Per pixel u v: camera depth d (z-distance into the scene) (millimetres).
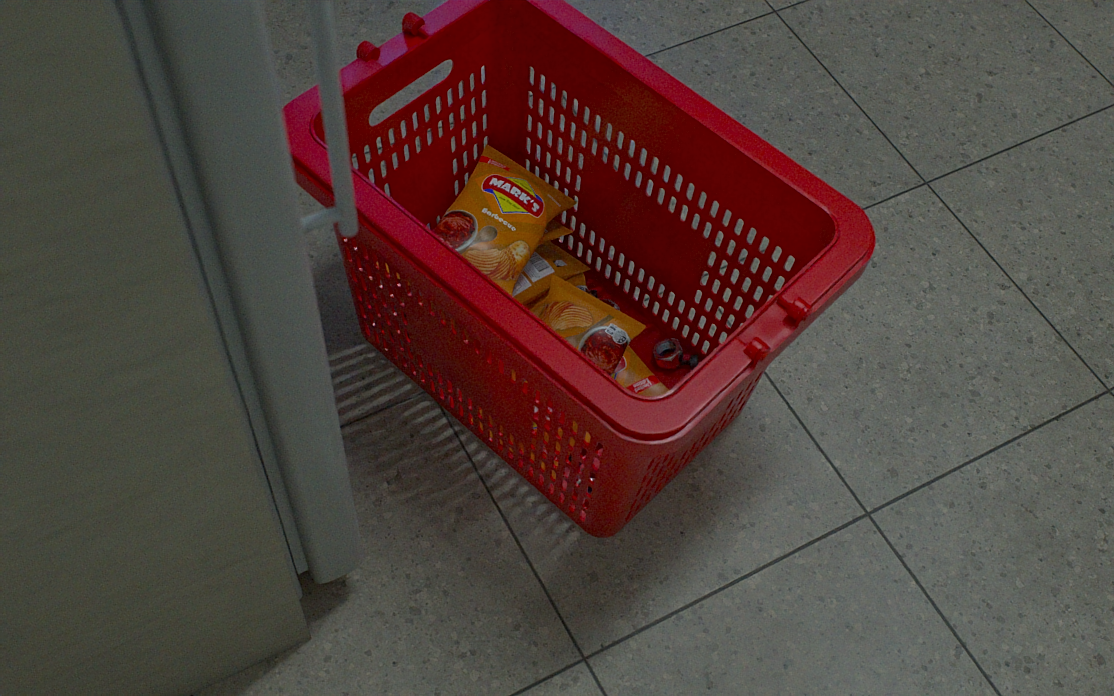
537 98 1252
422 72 1156
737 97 1549
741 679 1152
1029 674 1174
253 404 848
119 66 521
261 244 699
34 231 572
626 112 1166
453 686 1129
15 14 477
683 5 1631
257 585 994
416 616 1162
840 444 1293
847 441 1296
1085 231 1472
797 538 1232
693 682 1147
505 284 1206
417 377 1280
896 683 1160
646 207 1234
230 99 600
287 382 825
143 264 626
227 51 576
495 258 1205
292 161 1055
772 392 1321
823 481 1269
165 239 619
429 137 1479
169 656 1019
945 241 1449
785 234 1112
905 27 1639
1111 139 1556
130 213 593
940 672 1169
